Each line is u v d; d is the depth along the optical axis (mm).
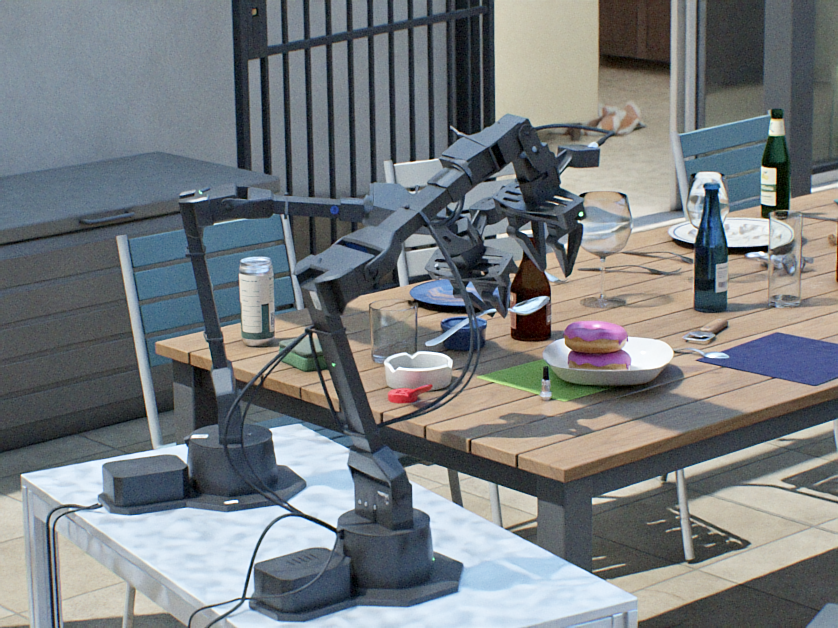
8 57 6586
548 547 3487
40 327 6048
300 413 3916
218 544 3316
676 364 3930
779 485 5676
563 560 3229
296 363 3946
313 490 3537
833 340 4058
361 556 3105
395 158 7264
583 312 4276
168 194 6259
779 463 5839
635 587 5040
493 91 7627
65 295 6083
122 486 3442
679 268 4550
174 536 3352
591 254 4724
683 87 8636
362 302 4379
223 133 7123
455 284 3561
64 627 4881
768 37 6547
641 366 3892
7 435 6042
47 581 3661
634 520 5453
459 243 3473
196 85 7027
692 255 4699
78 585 5114
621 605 3078
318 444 3757
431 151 7417
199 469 3494
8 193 6312
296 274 3027
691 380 3836
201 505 3461
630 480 3559
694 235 4844
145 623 4894
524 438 3550
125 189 6335
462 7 7625
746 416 3657
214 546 3309
